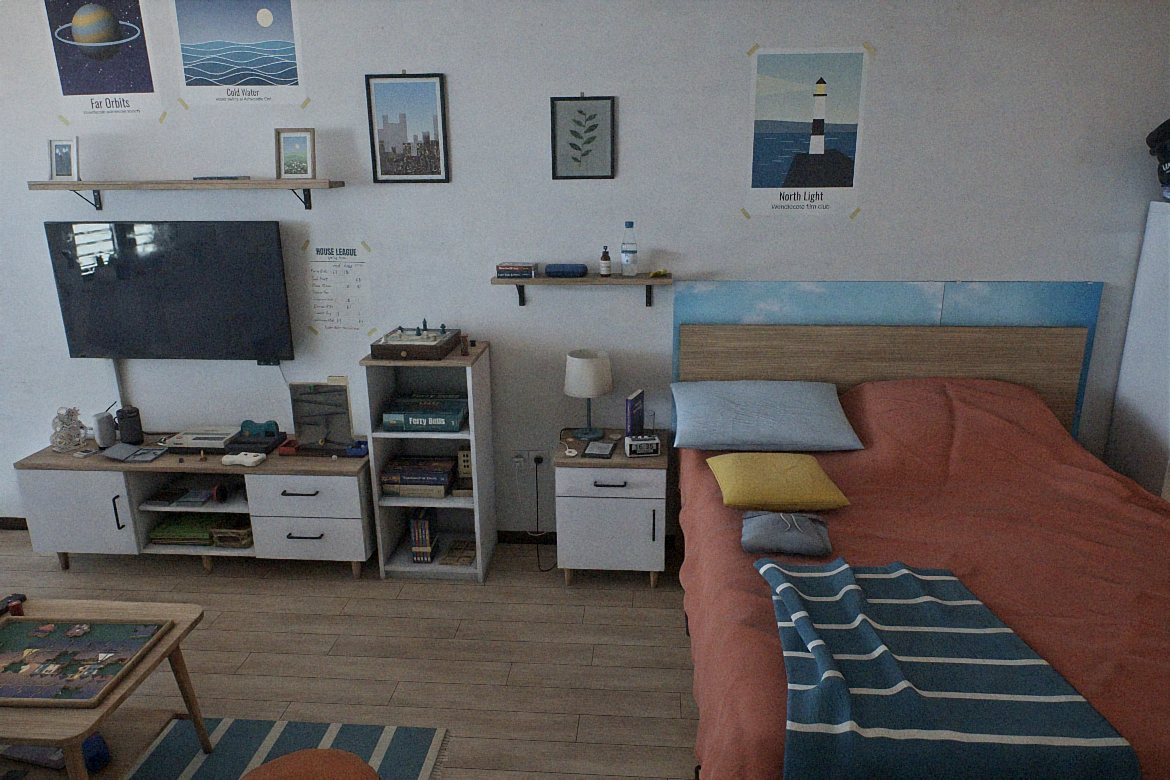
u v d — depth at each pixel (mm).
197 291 3316
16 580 3352
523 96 3089
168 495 3358
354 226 3281
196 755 2364
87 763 2055
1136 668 1720
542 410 3443
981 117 2986
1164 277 2920
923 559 2200
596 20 2994
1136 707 1613
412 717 2521
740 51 2986
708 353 3264
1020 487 2651
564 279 3105
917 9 2902
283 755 2210
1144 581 2077
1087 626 1880
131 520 3274
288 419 3546
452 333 3235
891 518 2434
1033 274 3130
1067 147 2993
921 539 2299
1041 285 3120
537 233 3233
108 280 3332
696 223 3174
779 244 3172
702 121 3065
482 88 3092
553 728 2467
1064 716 1569
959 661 1742
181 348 3393
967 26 2905
